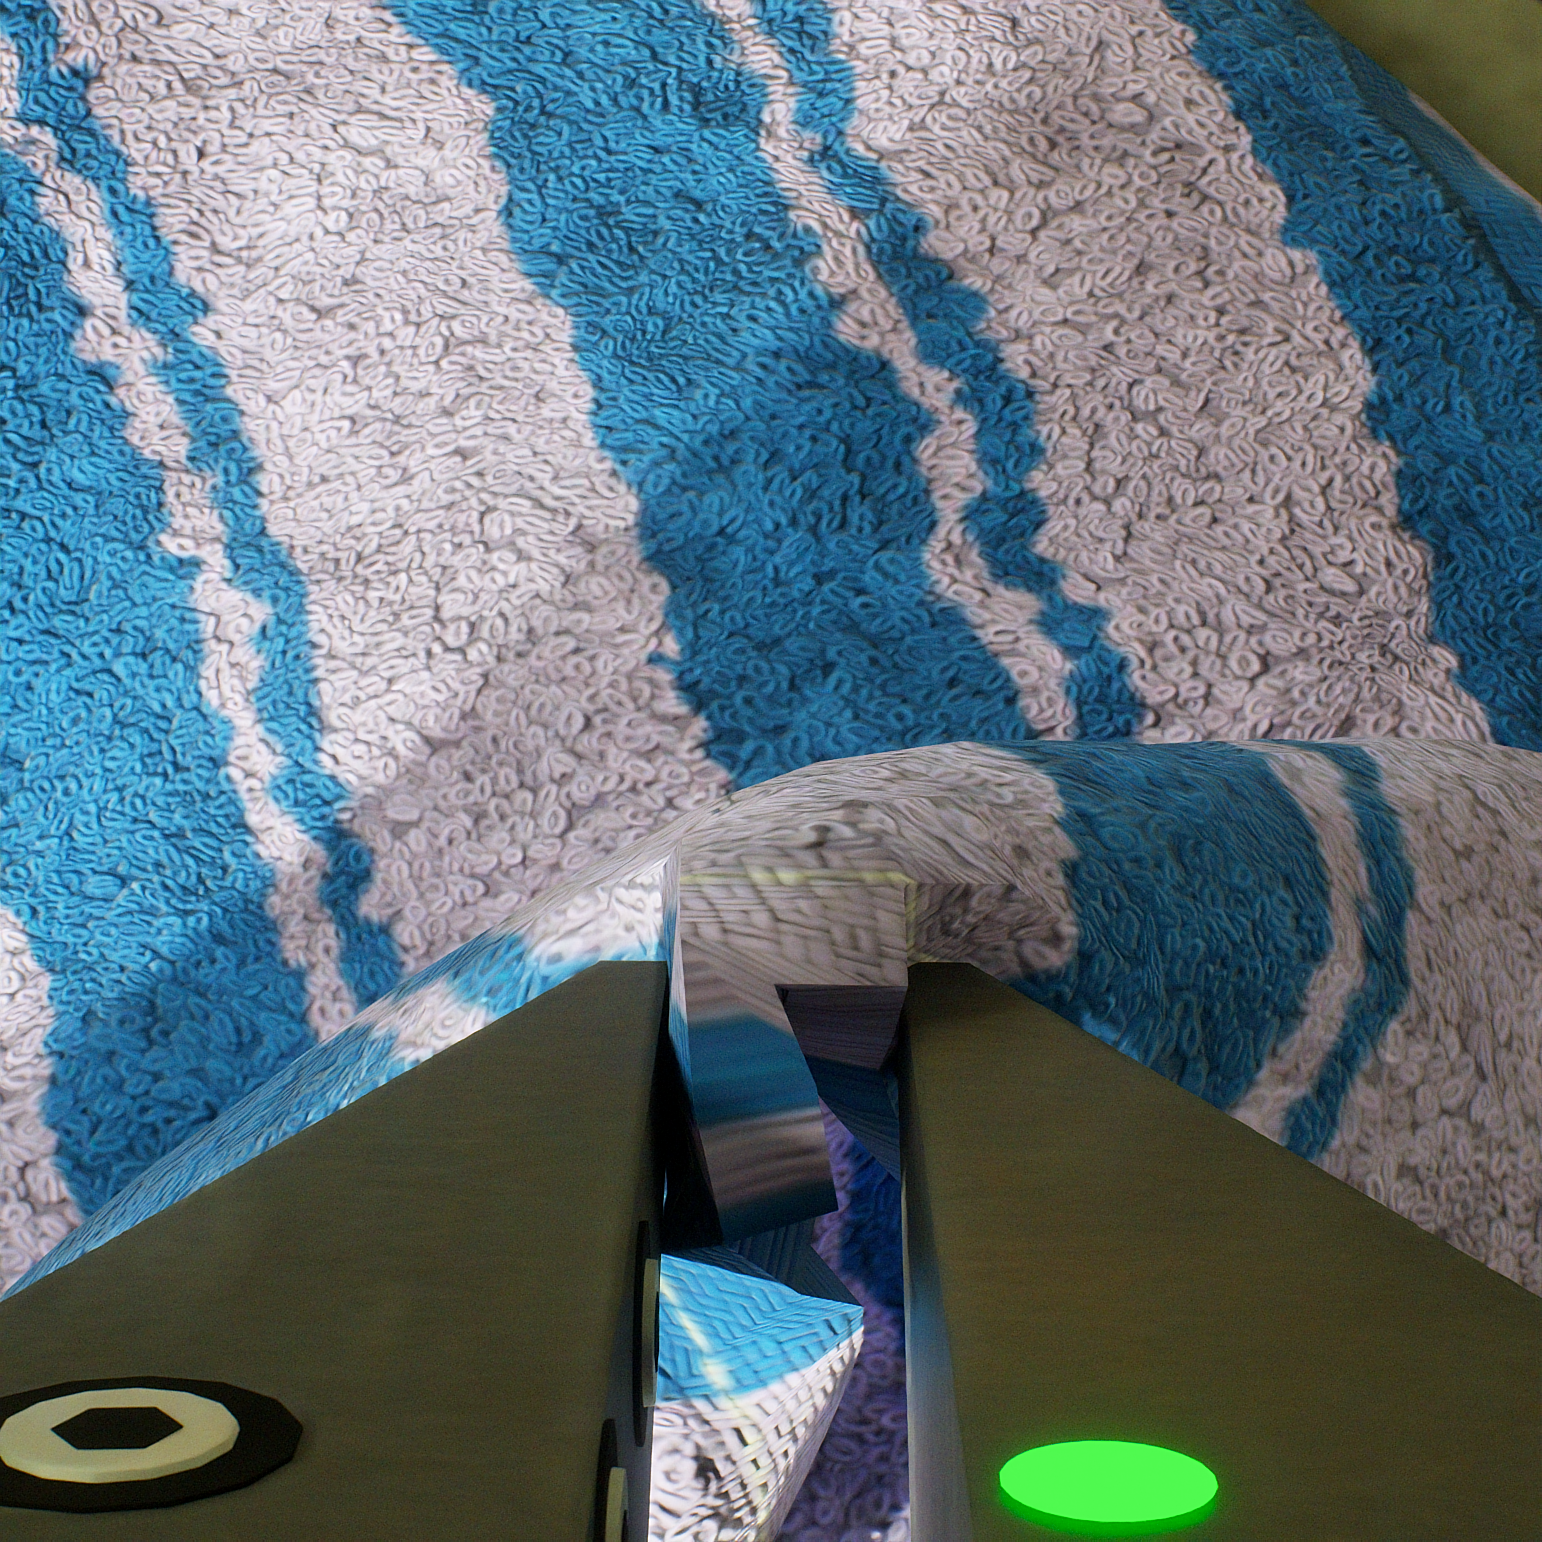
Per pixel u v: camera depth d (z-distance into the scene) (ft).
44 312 0.755
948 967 0.423
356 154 0.758
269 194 0.759
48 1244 0.689
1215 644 0.694
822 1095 0.441
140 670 0.729
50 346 0.753
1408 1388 0.285
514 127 0.753
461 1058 0.382
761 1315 0.408
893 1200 0.640
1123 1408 0.280
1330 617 0.704
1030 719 0.682
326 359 0.744
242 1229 0.323
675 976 0.381
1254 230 0.736
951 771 0.465
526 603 0.705
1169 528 0.703
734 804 0.448
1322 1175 0.341
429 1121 0.358
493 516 0.716
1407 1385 0.285
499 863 0.689
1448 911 0.535
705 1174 0.387
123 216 0.761
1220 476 0.710
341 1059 0.475
